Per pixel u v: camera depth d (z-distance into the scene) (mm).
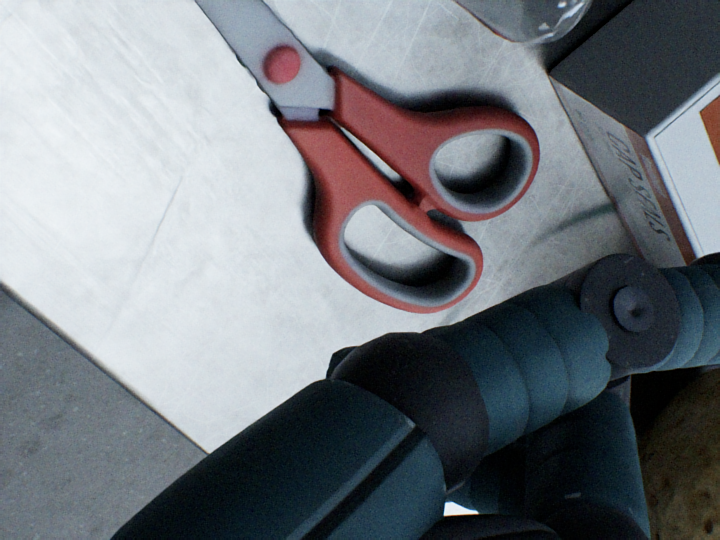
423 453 111
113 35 284
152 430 1585
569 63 355
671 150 330
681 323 133
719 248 367
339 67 321
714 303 135
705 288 136
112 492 1612
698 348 136
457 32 334
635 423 494
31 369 1431
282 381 377
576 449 130
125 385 346
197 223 326
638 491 125
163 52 293
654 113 326
